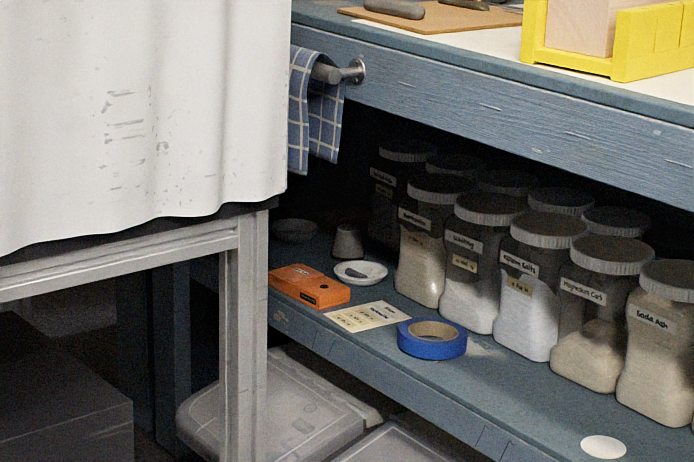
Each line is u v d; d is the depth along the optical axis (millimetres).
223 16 1451
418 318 1985
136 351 2568
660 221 2089
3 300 1411
